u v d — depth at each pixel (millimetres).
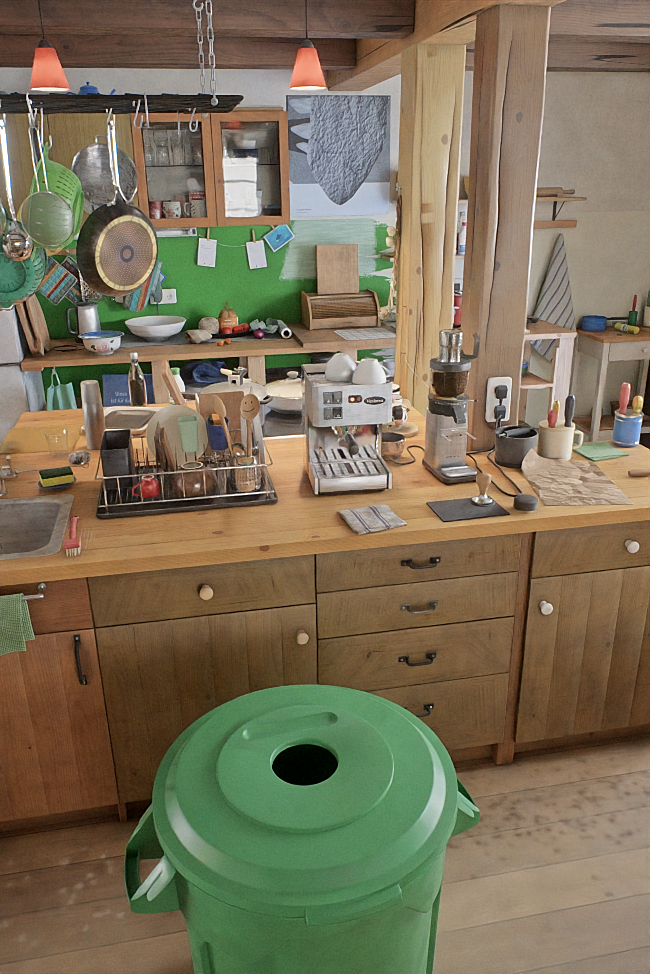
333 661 2244
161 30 2725
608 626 2393
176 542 2057
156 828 1406
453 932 1979
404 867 1303
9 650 1949
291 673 2231
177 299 4580
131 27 2674
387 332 4380
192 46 3518
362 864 1285
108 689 2135
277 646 2189
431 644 2289
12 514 2341
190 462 2323
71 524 2111
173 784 1459
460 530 2130
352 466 2400
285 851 1305
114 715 2169
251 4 2716
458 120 2966
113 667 2113
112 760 2223
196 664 2160
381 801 1406
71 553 1991
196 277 4555
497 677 2382
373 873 1286
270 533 2100
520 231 2458
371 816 1373
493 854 2204
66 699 2121
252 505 2278
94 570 1966
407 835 1337
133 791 2276
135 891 1465
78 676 2054
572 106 4610
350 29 2804
